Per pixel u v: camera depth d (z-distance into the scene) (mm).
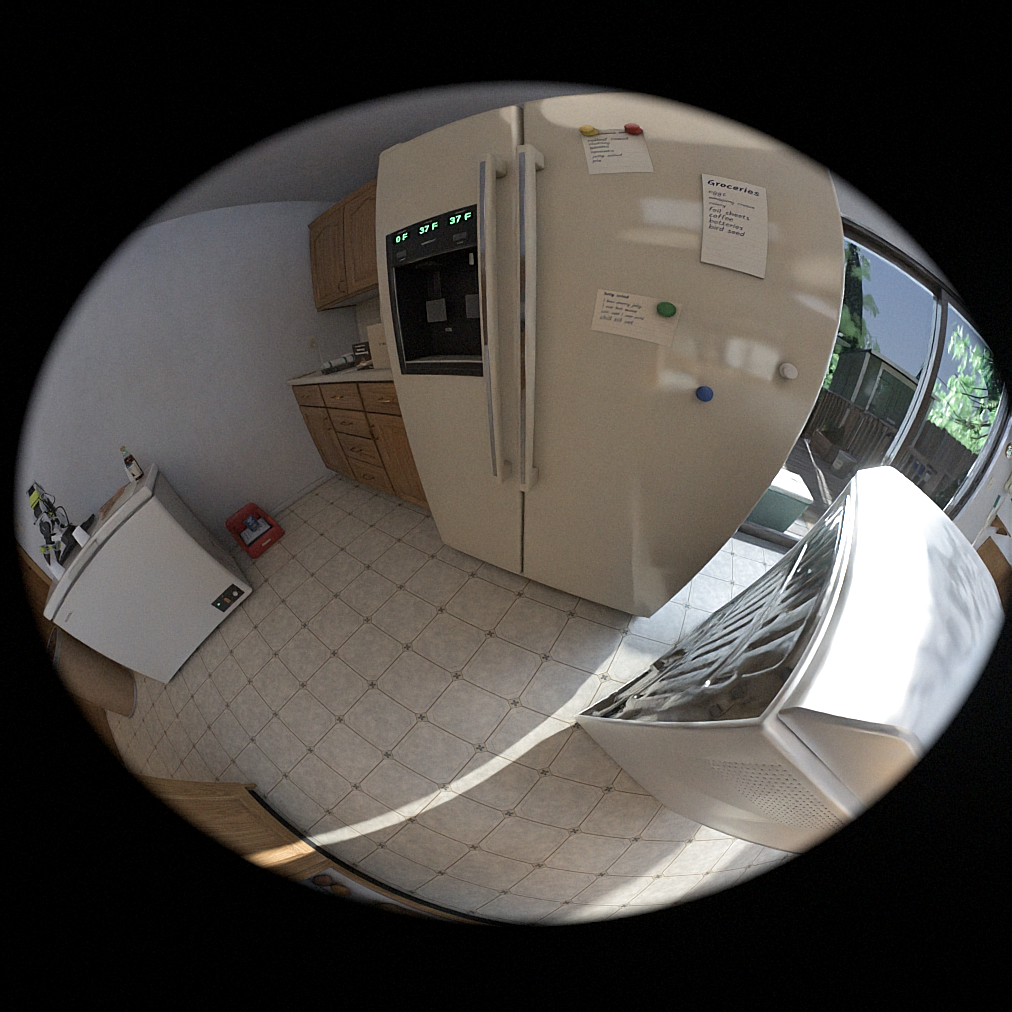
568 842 225
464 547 1114
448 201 226
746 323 241
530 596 1095
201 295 402
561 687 774
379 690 727
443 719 663
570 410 500
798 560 452
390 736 580
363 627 939
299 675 707
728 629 487
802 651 150
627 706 471
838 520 331
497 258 320
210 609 721
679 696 298
